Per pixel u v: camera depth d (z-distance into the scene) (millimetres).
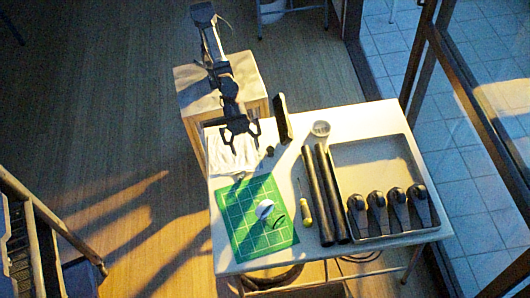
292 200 1520
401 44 2830
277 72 2752
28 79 2852
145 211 2237
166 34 3029
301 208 1474
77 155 2470
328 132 1675
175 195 2281
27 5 3322
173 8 3192
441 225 1396
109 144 2502
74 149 2496
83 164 2432
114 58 2919
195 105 1818
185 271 2041
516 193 1222
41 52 2999
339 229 1401
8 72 2903
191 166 2380
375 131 1669
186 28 3053
